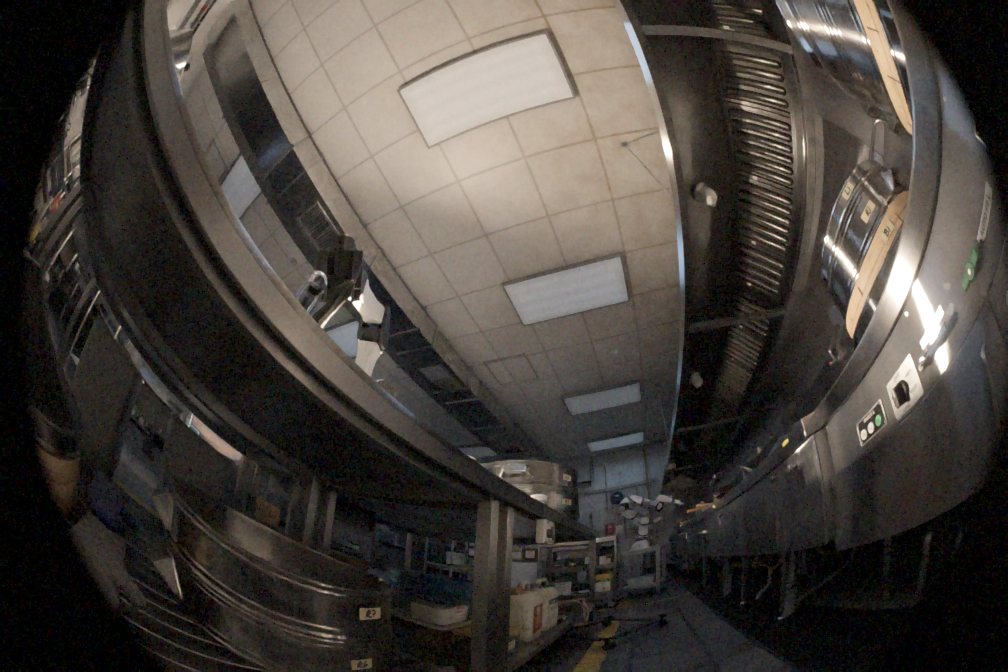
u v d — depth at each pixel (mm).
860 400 303
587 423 5696
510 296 3452
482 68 1779
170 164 89
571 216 2800
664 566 2266
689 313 1869
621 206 2684
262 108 1440
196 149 118
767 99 850
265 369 373
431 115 2066
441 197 2686
